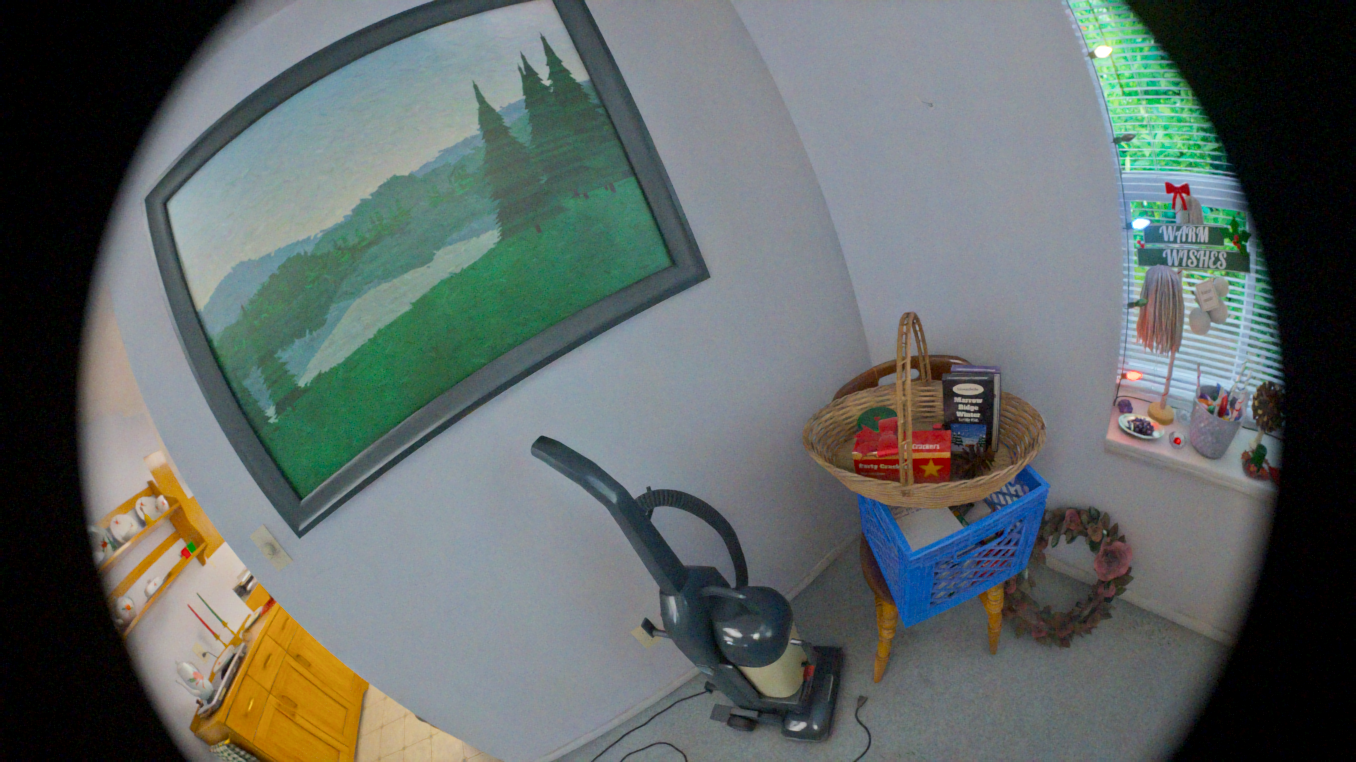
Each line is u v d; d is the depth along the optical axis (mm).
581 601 923
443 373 658
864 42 572
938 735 645
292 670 1008
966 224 693
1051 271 555
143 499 600
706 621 757
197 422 377
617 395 861
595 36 563
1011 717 557
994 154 523
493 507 774
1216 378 297
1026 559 573
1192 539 327
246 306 400
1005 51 341
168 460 1467
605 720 1062
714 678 826
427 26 401
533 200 656
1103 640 523
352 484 575
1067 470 706
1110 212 359
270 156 339
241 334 405
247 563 469
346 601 618
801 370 1105
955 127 559
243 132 276
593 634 962
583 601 926
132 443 598
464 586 766
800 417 1141
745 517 1121
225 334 382
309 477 540
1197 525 314
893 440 634
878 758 677
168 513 718
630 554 962
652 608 1036
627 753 968
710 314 927
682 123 778
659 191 753
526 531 820
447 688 774
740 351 990
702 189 844
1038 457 791
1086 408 599
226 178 290
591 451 859
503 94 551
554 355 731
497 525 784
